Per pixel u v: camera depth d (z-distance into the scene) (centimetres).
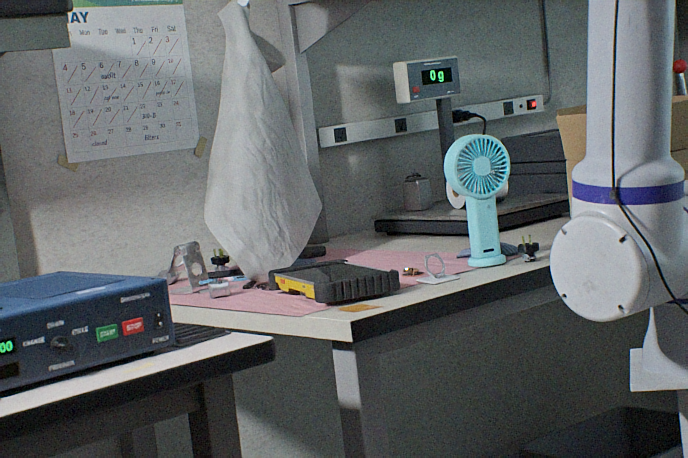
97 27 246.1
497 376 322.1
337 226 286.5
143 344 175.2
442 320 204.5
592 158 188.6
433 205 281.8
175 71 257.7
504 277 207.1
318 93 282.2
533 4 328.1
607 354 350.8
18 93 235.9
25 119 236.8
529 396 330.1
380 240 269.7
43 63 239.0
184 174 259.6
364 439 192.7
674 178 185.6
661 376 203.2
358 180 290.4
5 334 162.1
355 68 289.1
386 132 290.6
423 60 284.3
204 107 262.5
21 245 236.7
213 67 263.8
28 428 155.1
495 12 319.0
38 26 199.4
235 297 217.3
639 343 359.9
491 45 318.3
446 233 261.8
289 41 270.4
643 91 182.9
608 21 182.4
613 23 182.0
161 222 256.2
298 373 280.0
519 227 264.6
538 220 272.1
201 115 262.0
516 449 327.2
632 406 329.5
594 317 189.6
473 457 316.8
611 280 186.3
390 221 273.2
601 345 349.0
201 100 262.0
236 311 206.0
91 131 245.4
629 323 356.9
